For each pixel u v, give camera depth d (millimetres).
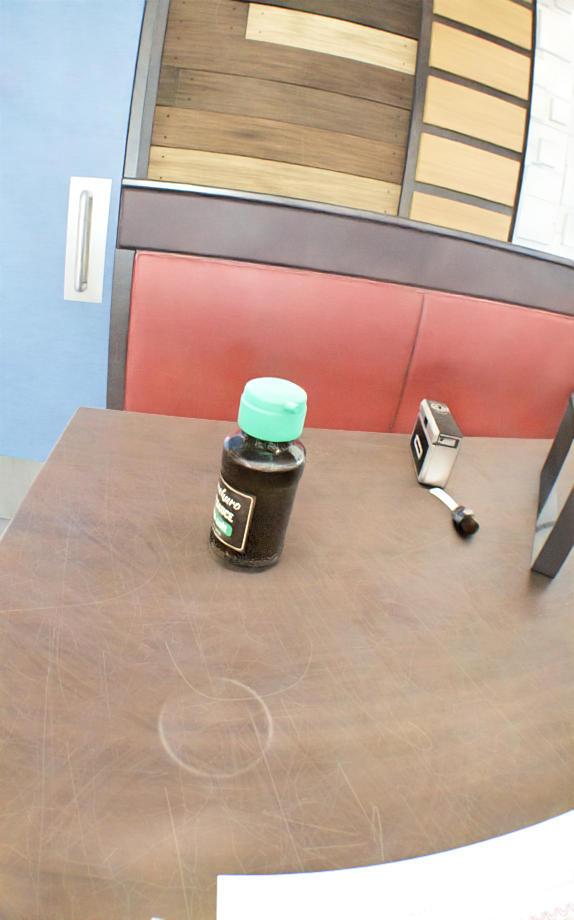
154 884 102
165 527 347
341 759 166
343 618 266
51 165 964
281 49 904
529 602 273
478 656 228
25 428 1163
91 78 906
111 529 334
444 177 984
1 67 883
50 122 933
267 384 293
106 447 459
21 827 116
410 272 935
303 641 246
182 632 246
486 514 396
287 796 147
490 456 527
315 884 103
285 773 159
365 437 556
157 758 163
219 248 908
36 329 1081
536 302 966
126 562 301
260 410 277
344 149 980
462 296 945
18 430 1165
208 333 922
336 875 106
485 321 940
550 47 1152
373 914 86
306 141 972
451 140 965
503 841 107
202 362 941
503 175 983
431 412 484
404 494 428
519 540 352
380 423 1009
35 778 141
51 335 1087
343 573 311
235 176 993
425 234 912
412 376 973
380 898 93
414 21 879
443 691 204
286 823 133
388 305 921
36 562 284
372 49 909
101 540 320
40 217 999
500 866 95
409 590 294
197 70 921
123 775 151
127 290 919
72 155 959
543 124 1261
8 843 107
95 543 315
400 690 208
